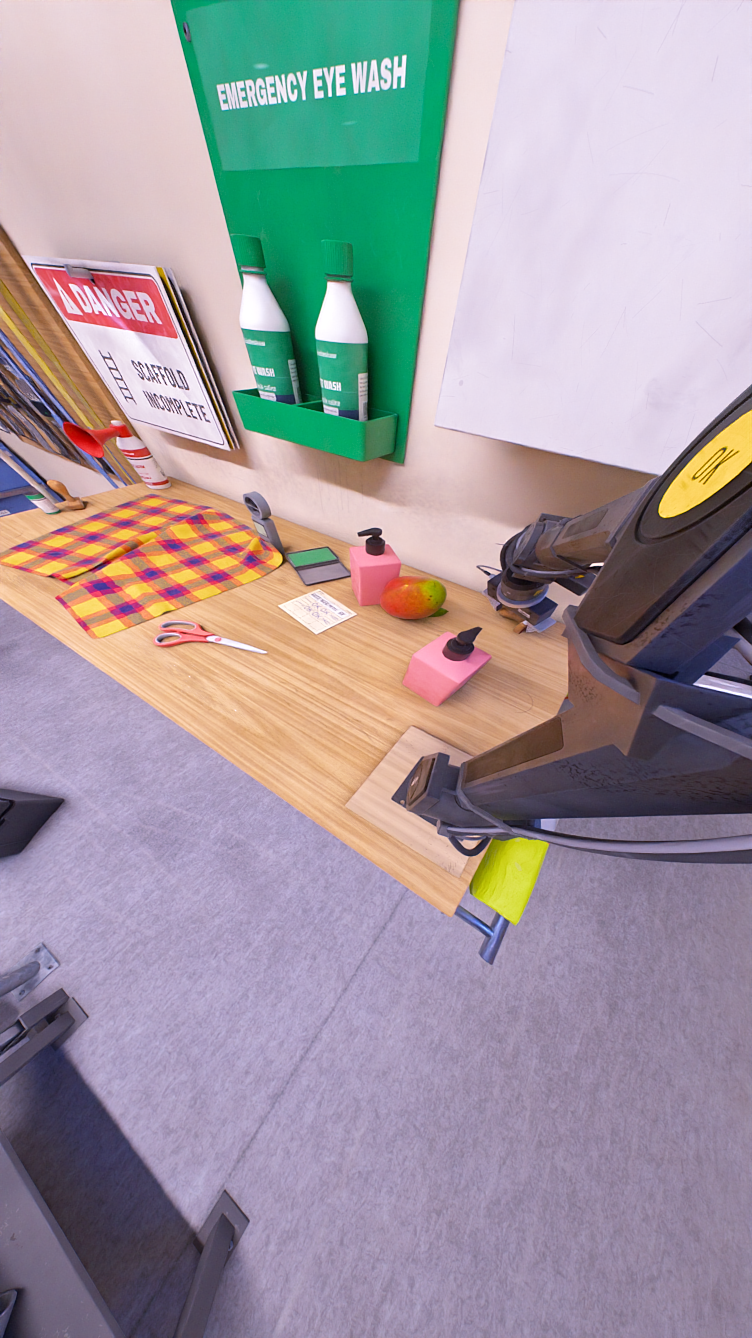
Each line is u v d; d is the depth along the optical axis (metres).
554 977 0.842
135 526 0.710
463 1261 0.584
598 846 0.110
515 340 0.223
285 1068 0.716
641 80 0.137
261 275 0.339
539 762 0.110
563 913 0.933
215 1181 0.621
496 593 0.464
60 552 0.628
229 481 0.773
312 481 0.622
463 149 0.239
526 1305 0.562
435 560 0.627
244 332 0.375
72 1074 0.693
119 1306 0.540
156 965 0.810
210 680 0.452
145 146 0.333
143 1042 0.728
